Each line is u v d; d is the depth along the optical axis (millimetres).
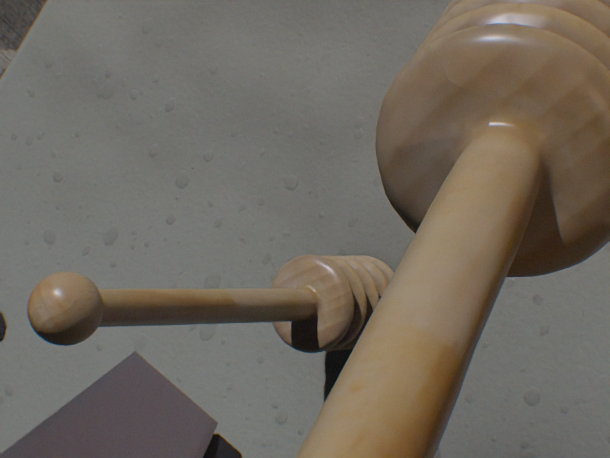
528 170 117
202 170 385
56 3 409
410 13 358
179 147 389
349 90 365
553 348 339
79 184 404
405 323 93
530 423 341
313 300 336
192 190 386
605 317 333
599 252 334
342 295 335
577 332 336
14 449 62
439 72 121
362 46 364
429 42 128
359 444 82
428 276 99
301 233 371
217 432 381
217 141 383
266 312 320
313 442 83
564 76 119
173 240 389
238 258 379
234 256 380
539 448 340
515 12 125
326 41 368
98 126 401
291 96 373
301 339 339
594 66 119
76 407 67
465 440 348
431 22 355
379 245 360
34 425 409
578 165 121
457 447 349
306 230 370
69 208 405
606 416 333
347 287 336
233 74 381
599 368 333
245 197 379
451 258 101
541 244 124
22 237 413
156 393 72
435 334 93
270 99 376
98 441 66
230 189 381
